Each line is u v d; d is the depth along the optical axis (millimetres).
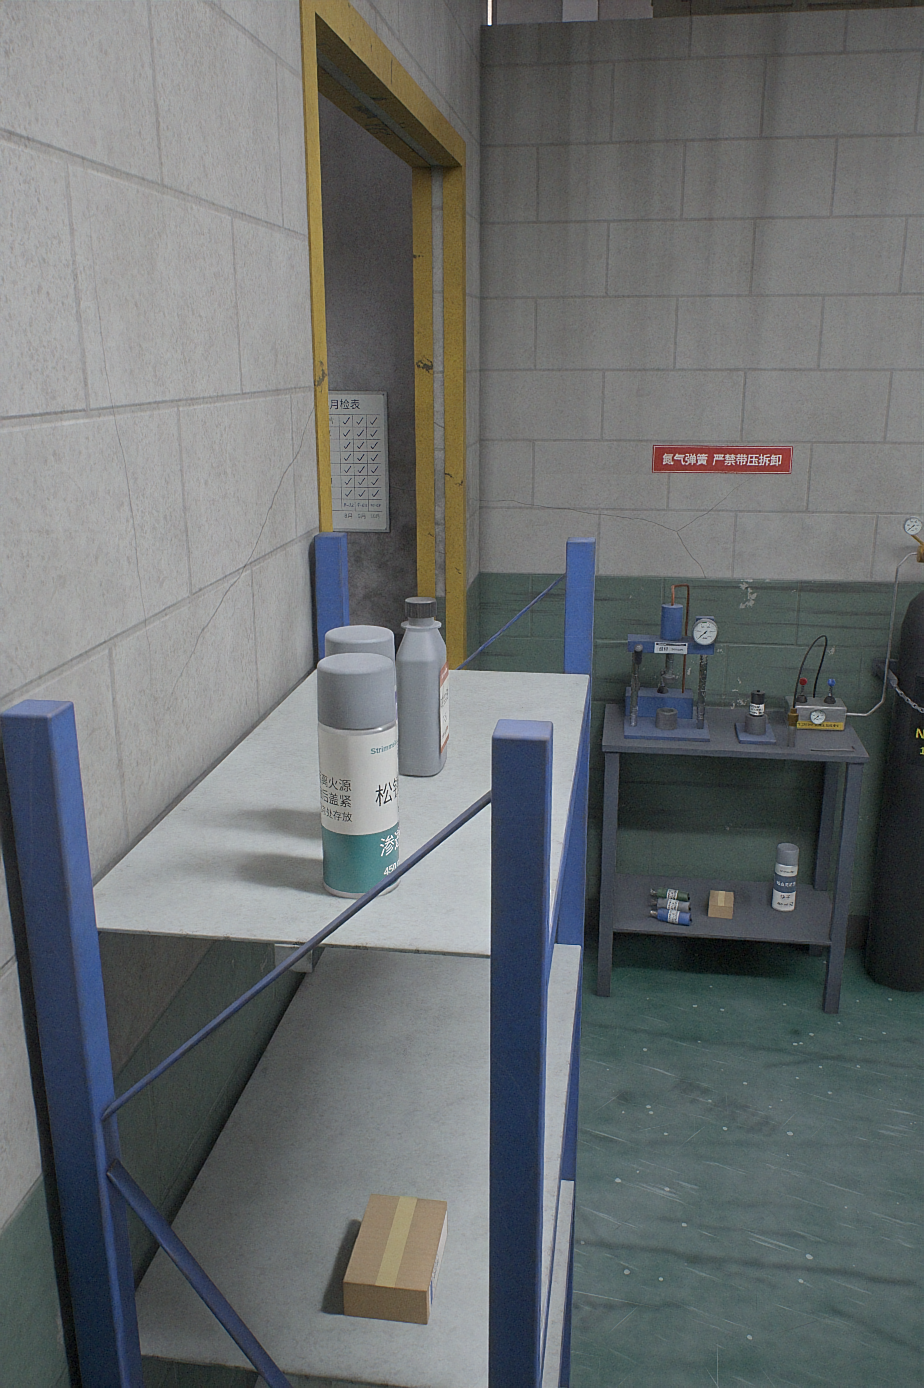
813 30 3041
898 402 3269
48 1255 973
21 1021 913
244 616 1404
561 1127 1361
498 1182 895
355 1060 1491
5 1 833
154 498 1127
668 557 3486
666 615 3240
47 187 902
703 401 3344
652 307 3292
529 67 3162
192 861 1049
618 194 3221
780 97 3096
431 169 2918
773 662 3530
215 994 1355
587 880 3825
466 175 3003
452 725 1430
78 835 888
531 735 790
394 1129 1358
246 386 1379
